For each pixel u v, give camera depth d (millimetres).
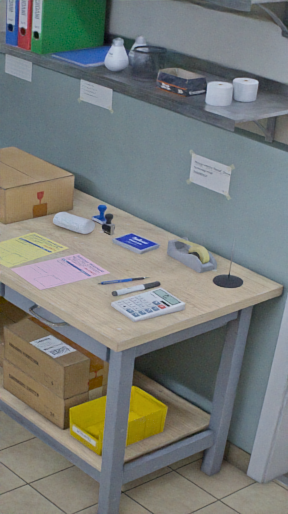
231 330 2722
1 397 3041
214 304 2519
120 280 2600
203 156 2715
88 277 2623
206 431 2949
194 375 3108
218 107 2283
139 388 2933
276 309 2713
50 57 2650
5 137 3446
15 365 2972
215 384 3043
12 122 3378
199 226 2834
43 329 2931
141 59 2549
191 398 3165
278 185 2539
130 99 2861
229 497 2962
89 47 2780
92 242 2829
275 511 2906
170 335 2535
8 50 2772
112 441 2623
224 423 2930
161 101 2362
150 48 2707
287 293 2658
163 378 3244
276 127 2471
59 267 2669
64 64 2598
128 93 2443
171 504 2919
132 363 2481
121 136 2955
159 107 2778
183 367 3137
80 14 2695
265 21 2366
